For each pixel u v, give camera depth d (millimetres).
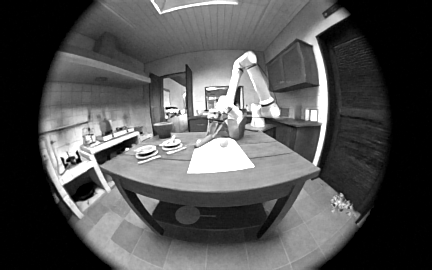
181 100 5700
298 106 1103
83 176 533
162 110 2523
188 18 971
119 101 1526
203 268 206
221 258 294
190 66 2230
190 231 541
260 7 672
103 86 1036
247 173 307
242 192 237
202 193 240
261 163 357
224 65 2211
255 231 502
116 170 271
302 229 345
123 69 1003
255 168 330
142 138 1712
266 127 1073
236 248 372
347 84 410
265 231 369
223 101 748
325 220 281
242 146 550
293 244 253
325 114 752
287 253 200
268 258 221
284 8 538
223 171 331
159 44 1537
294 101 1365
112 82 1123
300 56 735
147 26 886
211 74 2269
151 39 1279
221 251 357
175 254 294
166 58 2174
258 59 2133
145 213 402
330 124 708
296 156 357
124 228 356
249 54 714
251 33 1390
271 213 379
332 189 553
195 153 486
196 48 2013
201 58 2180
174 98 4688
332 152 706
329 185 627
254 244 379
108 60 728
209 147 560
